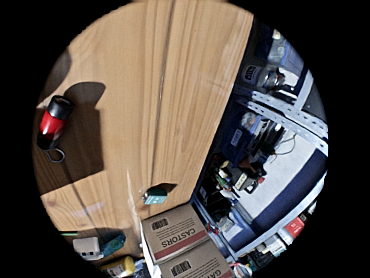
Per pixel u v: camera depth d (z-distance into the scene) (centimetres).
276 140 90.1
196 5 11.3
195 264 25.5
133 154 18.9
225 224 145.2
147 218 32.0
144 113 16.1
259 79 64.8
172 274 23.1
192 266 25.0
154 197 24.7
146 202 24.4
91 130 14.2
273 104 56.8
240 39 15.8
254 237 111.9
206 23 12.9
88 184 18.1
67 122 11.3
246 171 97.6
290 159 84.3
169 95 16.2
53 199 16.4
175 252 26.6
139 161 20.1
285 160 87.5
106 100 13.2
